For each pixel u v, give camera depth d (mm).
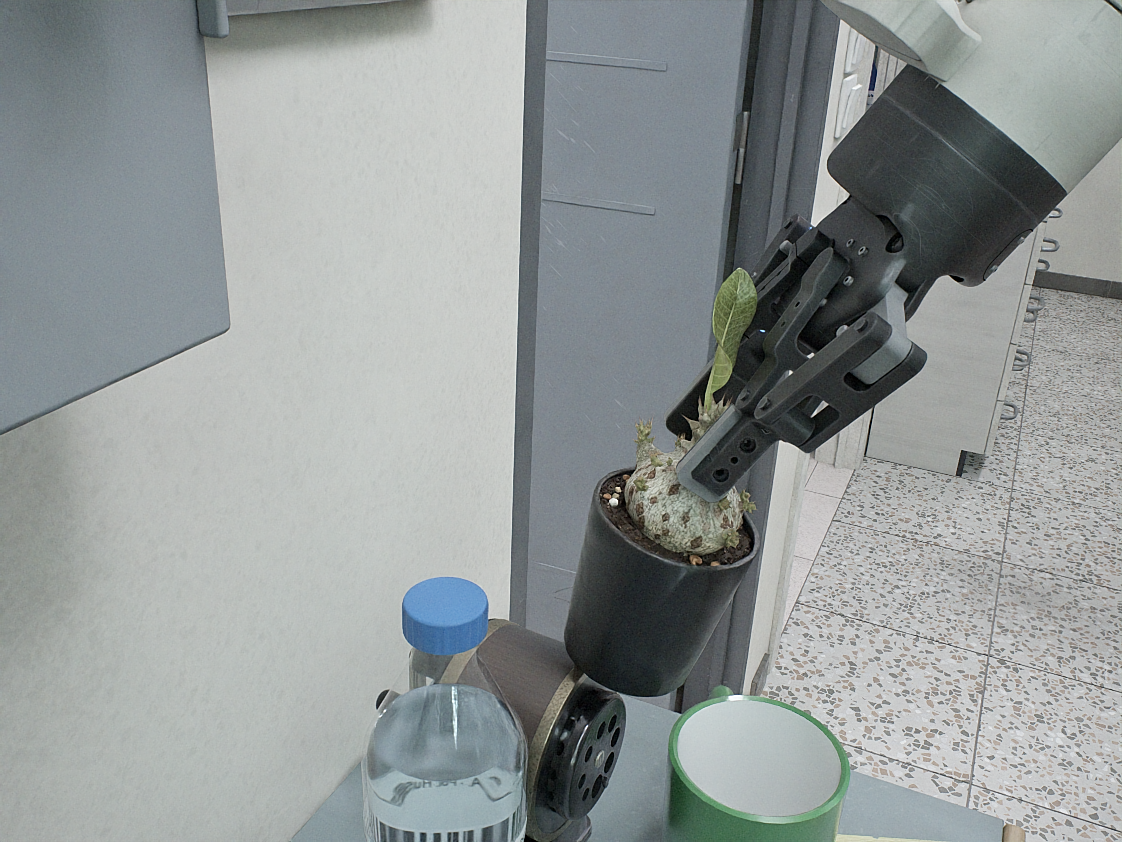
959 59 361
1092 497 2833
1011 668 2157
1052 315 4185
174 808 459
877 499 2773
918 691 2079
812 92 1445
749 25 1425
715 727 524
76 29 246
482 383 650
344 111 465
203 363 416
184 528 427
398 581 605
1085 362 3735
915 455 2936
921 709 2031
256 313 439
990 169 361
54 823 395
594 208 1576
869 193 376
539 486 1804
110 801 421
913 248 373
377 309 523
